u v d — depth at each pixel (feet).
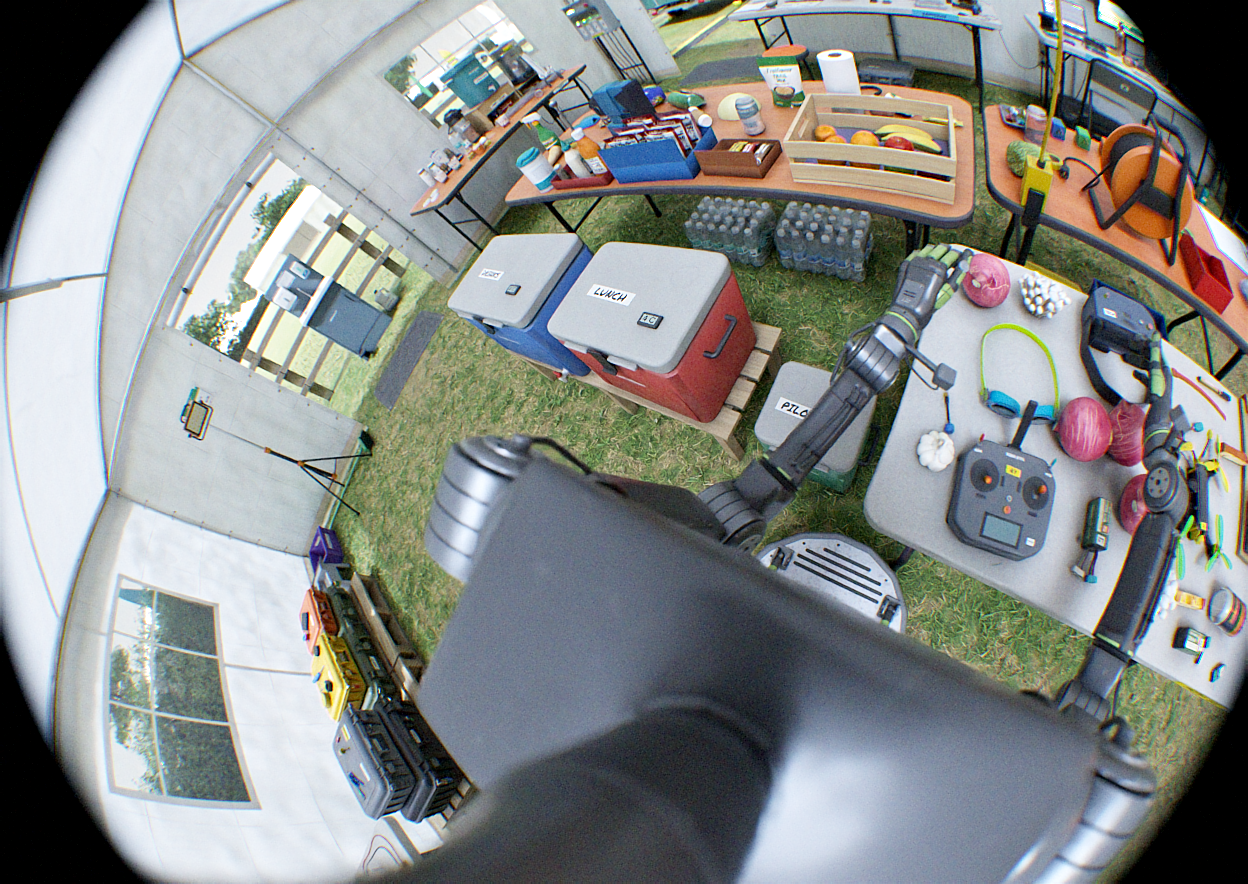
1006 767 0.189
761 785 0.282
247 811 2.111
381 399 10.043
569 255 3.979
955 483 1.508
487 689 0.511
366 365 11.699
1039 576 1.172
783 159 2.817
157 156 2.584
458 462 0.819
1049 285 1.320
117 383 3.792
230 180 4.526
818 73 6.776
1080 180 1.311
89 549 2.478
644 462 5.310
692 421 4.048
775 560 3.188
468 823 0.170
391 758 3.791
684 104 3.728
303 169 5.862
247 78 3.366
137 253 3.295
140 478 4.743
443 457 7.439
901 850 0.203
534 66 7.184
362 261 19.566
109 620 2.183
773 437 3.588
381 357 11.228
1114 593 0.664
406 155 7.668
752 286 5.459
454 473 0.822
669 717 0.352
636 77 10.185
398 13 5.017
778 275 5.311
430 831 4.144
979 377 1.619
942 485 1.588
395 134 7.131
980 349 1.648
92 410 3.148
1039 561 1.195
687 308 3.007
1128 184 0.731
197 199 4.105
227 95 3.209
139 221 2.994
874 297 4.488
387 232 8.344
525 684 0.486
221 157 4.077
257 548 7.909
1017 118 1.702
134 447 4.485
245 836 1.697
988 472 1.368
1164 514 0.507
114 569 2.955
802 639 0.359
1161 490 0.535
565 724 0.439
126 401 4.084
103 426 3.602
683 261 3.212
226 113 3.517
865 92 2.677
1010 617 2.598
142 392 4.456
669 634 0.427
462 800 4.188
